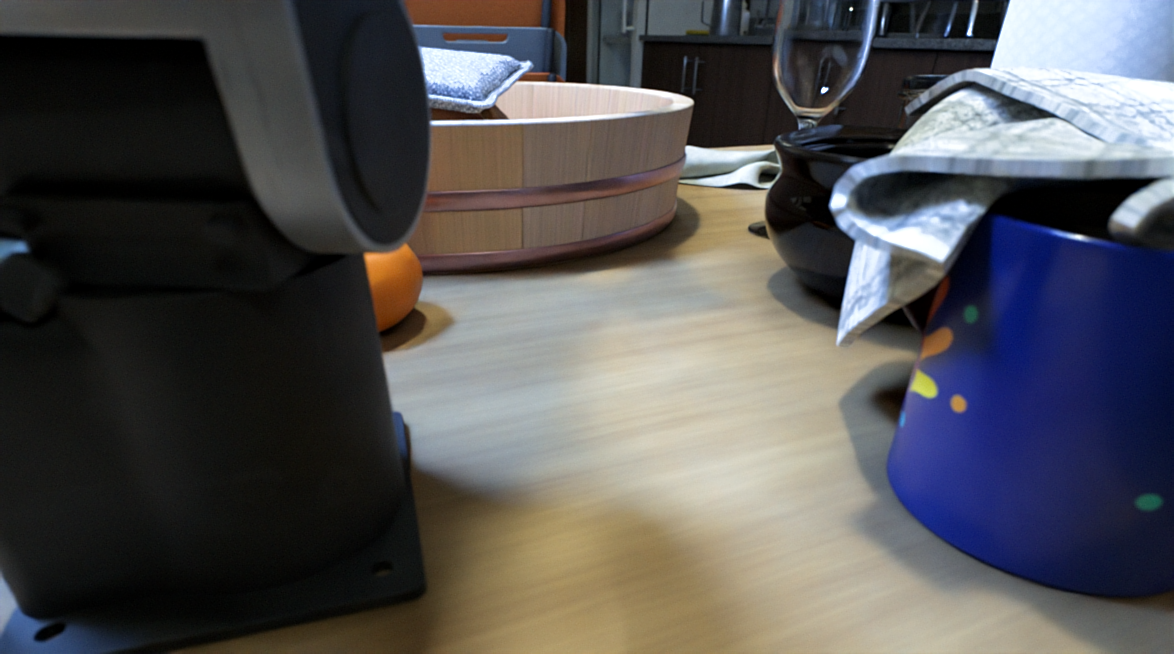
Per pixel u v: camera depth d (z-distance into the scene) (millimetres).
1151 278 134
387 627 158
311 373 148
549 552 182
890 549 185
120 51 111
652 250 439
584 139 374
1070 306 146
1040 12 417
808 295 367
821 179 312
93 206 118
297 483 155
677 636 157
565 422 243
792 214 327
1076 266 142
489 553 181
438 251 380
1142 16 383
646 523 193
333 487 162
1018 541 171
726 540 187
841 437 237
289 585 164
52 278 126
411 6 1203
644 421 244
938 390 182
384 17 130
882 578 175
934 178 183
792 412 252
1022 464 164
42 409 133
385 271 291
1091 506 159
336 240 129
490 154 355
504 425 240
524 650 153
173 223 121
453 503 200
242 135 110
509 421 243
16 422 133
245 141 110
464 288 368
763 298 361
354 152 120
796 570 177
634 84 3496
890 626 161
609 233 423
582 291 367
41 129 114
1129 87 244
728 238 468
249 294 132
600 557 180
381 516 180
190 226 121
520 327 321
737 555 182
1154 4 379
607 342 306
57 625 153
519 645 154
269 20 99
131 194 122
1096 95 238
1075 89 241
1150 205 129
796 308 349
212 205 116
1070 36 405
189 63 110
